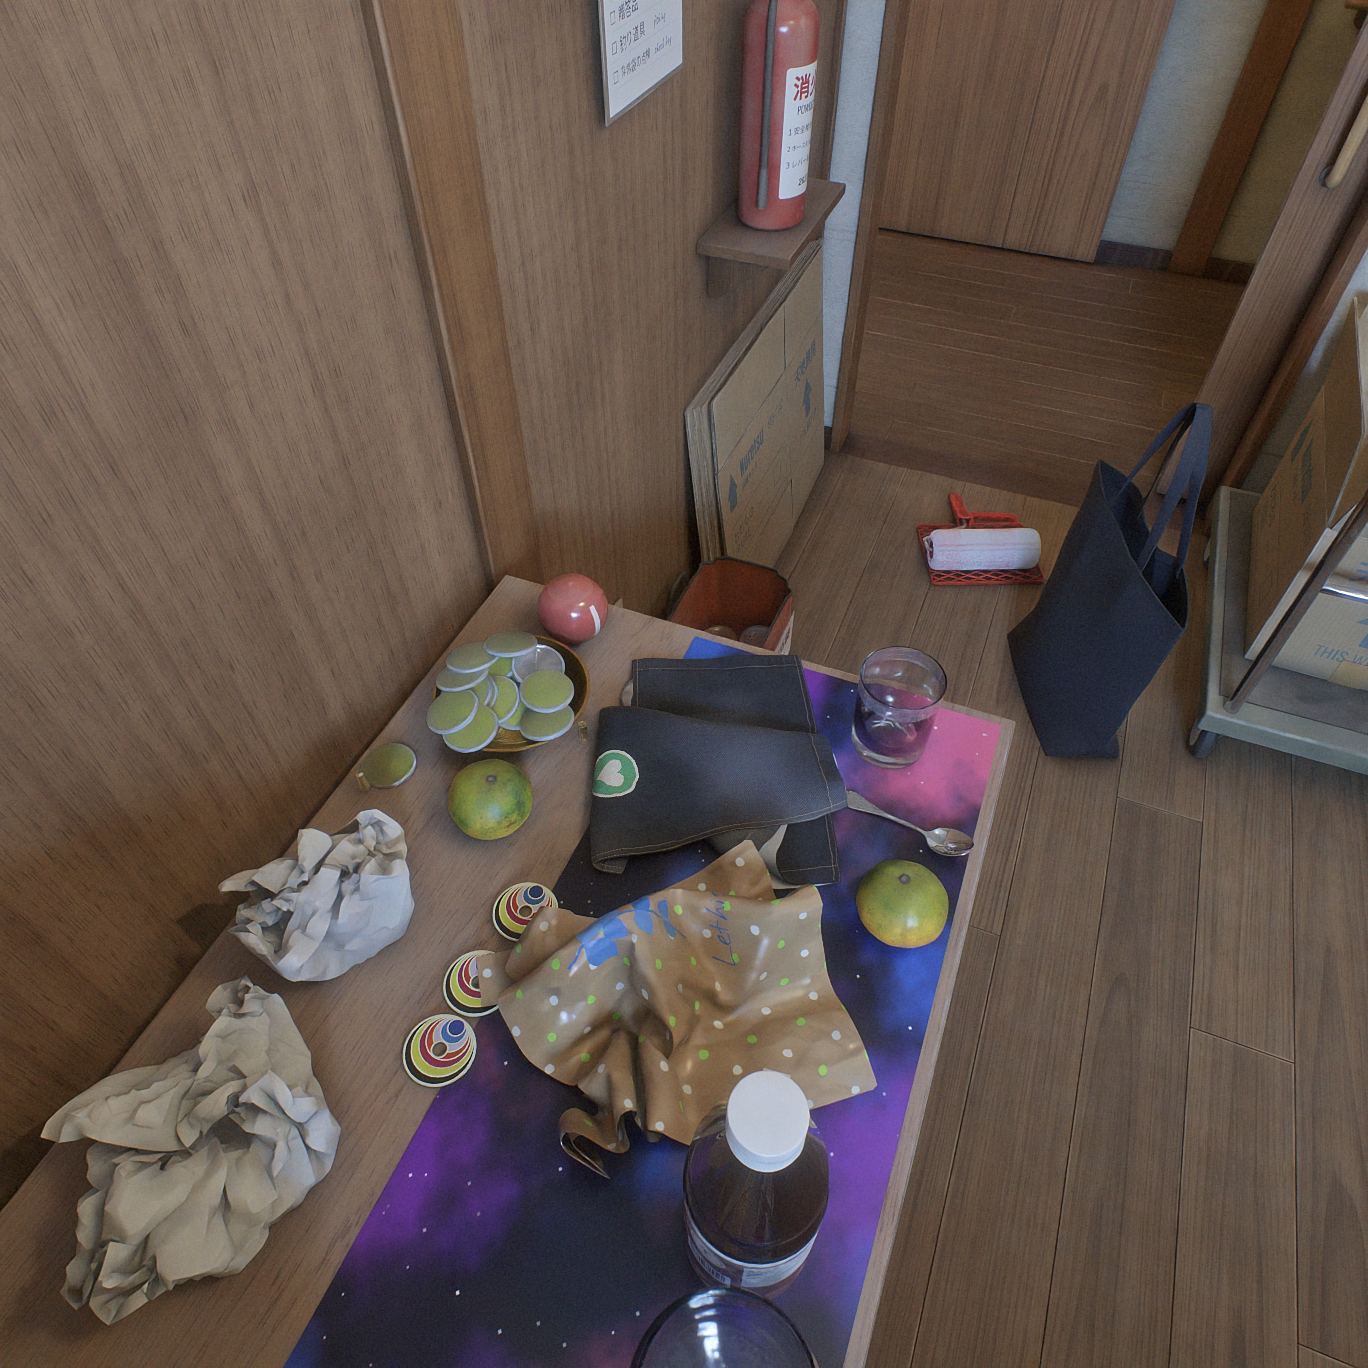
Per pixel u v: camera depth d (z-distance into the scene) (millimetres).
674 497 1836
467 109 901
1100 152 3149
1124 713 1778
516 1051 799
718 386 1810
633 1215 717
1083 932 1695
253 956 856
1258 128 2986
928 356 2992
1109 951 1671
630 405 1508
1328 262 2011
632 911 770
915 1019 816
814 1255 700
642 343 1483
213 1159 666
